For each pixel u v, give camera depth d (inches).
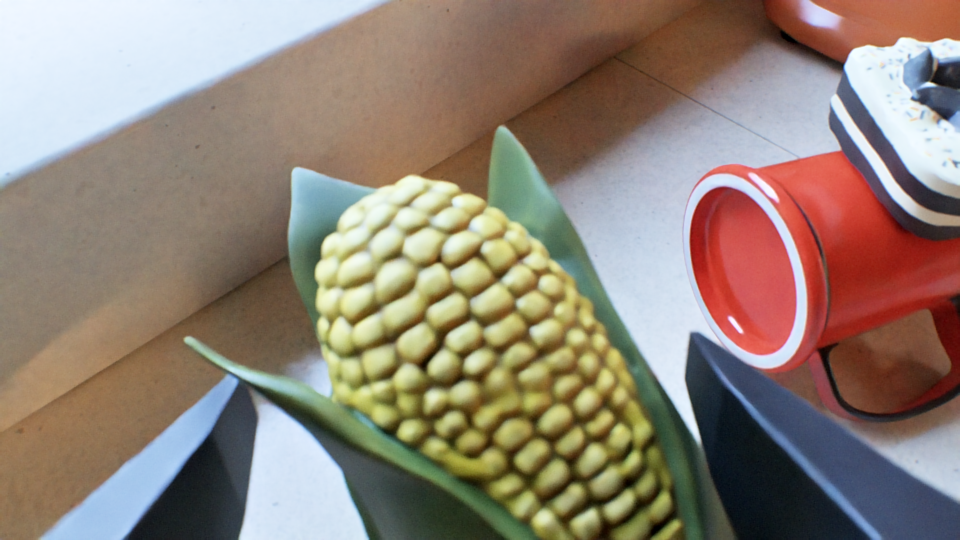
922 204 9.62
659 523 3.66
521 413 3.51
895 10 17.24
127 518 2.99
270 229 14.12
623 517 3.54
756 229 11.66
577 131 17.30
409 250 3.62
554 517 3.47
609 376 3.77
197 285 13.66
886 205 10.45
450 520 3.41
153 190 11.69
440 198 3.83
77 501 11.66
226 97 11.60
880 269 10.63
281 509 11.45
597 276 4.16
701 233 13.19
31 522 11.45
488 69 15.84
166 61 11.66
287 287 14.47
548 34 16.59
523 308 3.64
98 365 13.12
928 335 13.09
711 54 19.19
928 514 2.63
